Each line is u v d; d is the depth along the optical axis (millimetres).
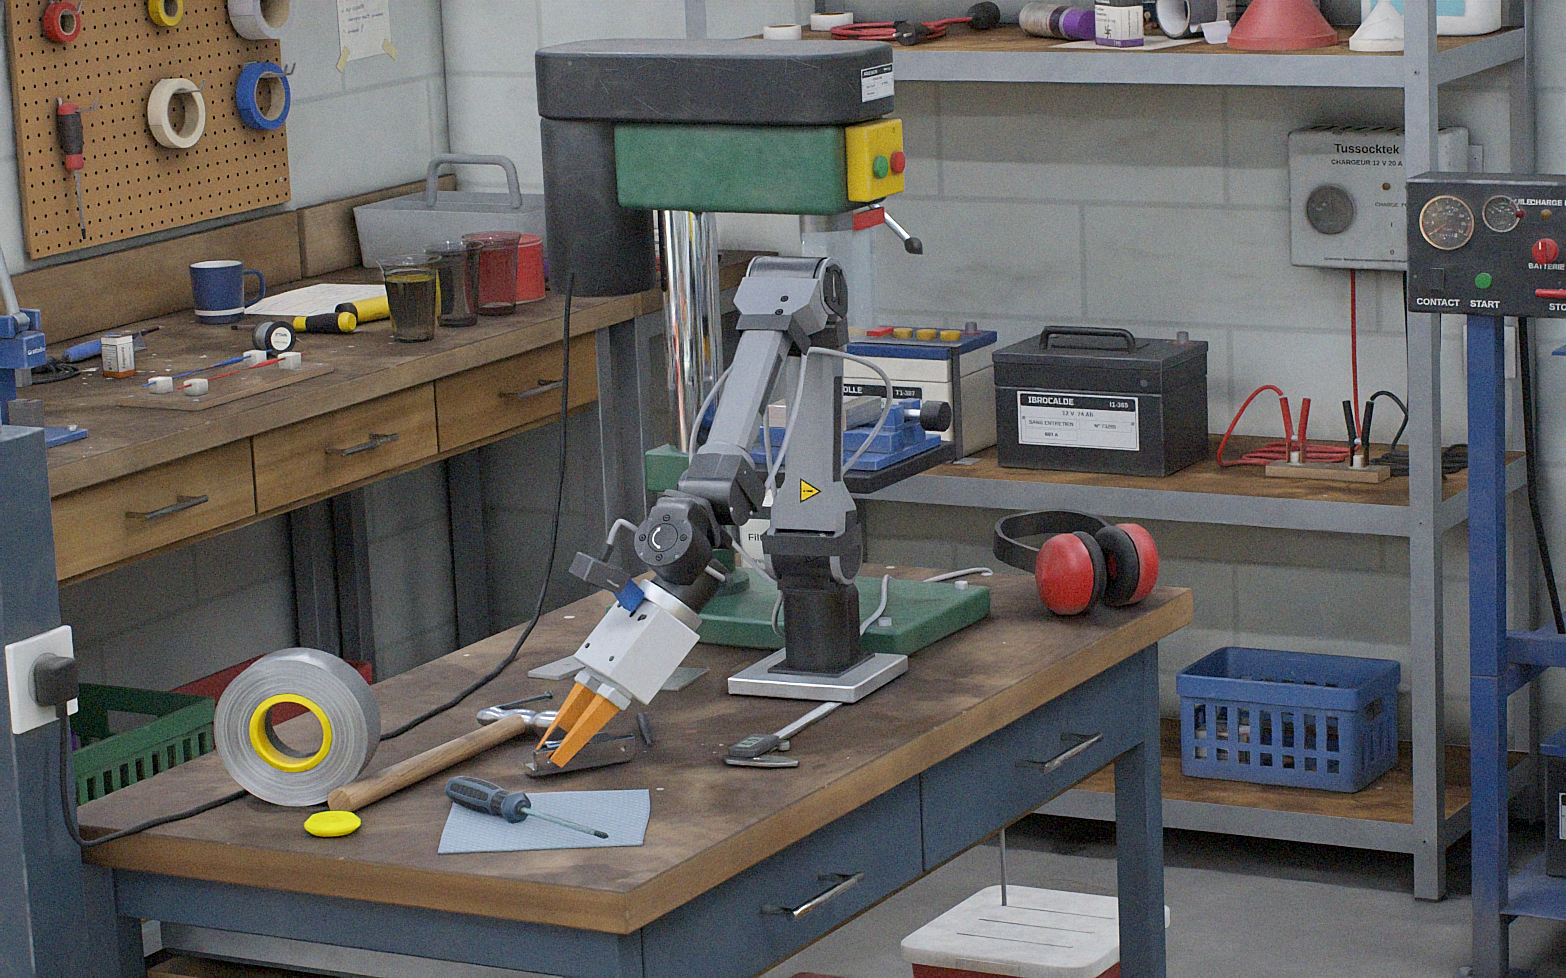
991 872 6315
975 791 4124
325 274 6831
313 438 5799
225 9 6544
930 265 6761
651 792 3780
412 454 6020
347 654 6964
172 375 5908
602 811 3721
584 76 4294
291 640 6854
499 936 3593
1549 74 6188
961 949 4880
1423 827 6056
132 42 6344
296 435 5763
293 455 5760
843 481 4219
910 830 4003
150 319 6431
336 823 3674
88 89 6258
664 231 4344
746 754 3863
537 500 7233
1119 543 4391
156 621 6530
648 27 6921
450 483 7217
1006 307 6710
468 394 6139
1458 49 5912
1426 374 5903
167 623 6555
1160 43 6143
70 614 6339
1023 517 4502
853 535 4103
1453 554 6427
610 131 4336
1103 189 6582
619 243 4363
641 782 3815
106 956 3810
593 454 6496
